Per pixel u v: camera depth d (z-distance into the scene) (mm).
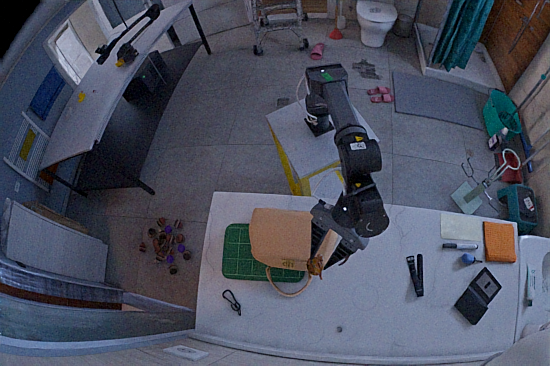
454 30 1430
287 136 943
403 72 2052
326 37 2156
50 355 185
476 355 764
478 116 1954
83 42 1283
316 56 2059
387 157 1870
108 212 1812
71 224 1498
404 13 2012
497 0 1289
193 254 1740
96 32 1301
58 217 1293
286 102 1984
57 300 886
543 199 1575
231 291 846
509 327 812
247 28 2233
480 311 803
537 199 1660
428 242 876
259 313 833
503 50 1734
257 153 1880
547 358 115
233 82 2037
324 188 1556
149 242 1757
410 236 880
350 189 474
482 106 1998
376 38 1983
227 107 1976
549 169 1464
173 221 1787
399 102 1959
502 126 1700
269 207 858
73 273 1271
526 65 1437
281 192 1819
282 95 1989
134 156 1658
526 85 1547
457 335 814
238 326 824
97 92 1077
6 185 553
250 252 868
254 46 1992
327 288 849
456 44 1538
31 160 987
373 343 815
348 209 472
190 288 1694
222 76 2061
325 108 816
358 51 2106
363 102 1969
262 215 755
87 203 1837
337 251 585
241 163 1866
